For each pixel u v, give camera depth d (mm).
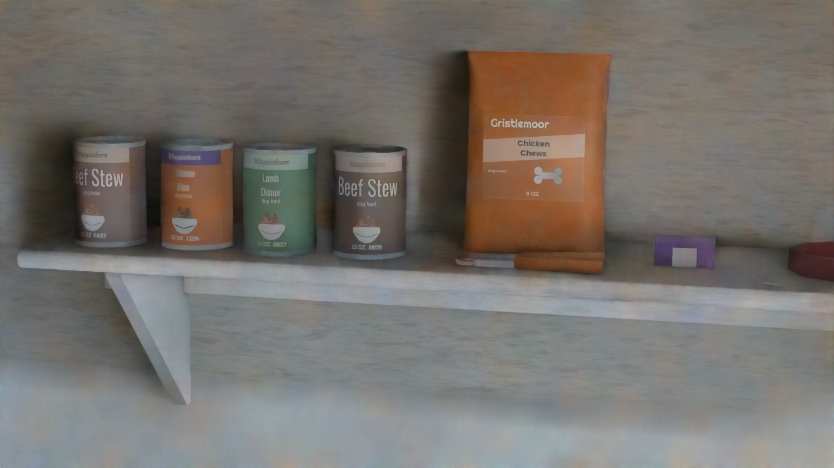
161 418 2041
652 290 1640
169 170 1794
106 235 1808
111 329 2038
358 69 1919
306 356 1988
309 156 1769
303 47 1929
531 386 1932
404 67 1906
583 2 1850
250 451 2022
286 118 1947
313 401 1994
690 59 1834
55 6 1989
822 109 1811
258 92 1950
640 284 1646
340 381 1983
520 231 1785
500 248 1792
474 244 1799
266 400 2007
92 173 1798
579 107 1757
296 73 1936
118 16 1973
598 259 1730
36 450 2086
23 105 2018
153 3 1961
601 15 1848
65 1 1985
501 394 1941
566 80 1761
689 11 1826
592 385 1916
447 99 1901
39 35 1999
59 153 2017
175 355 1972
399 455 1980
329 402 1989
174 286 1958
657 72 1844
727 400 1884
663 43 1837
